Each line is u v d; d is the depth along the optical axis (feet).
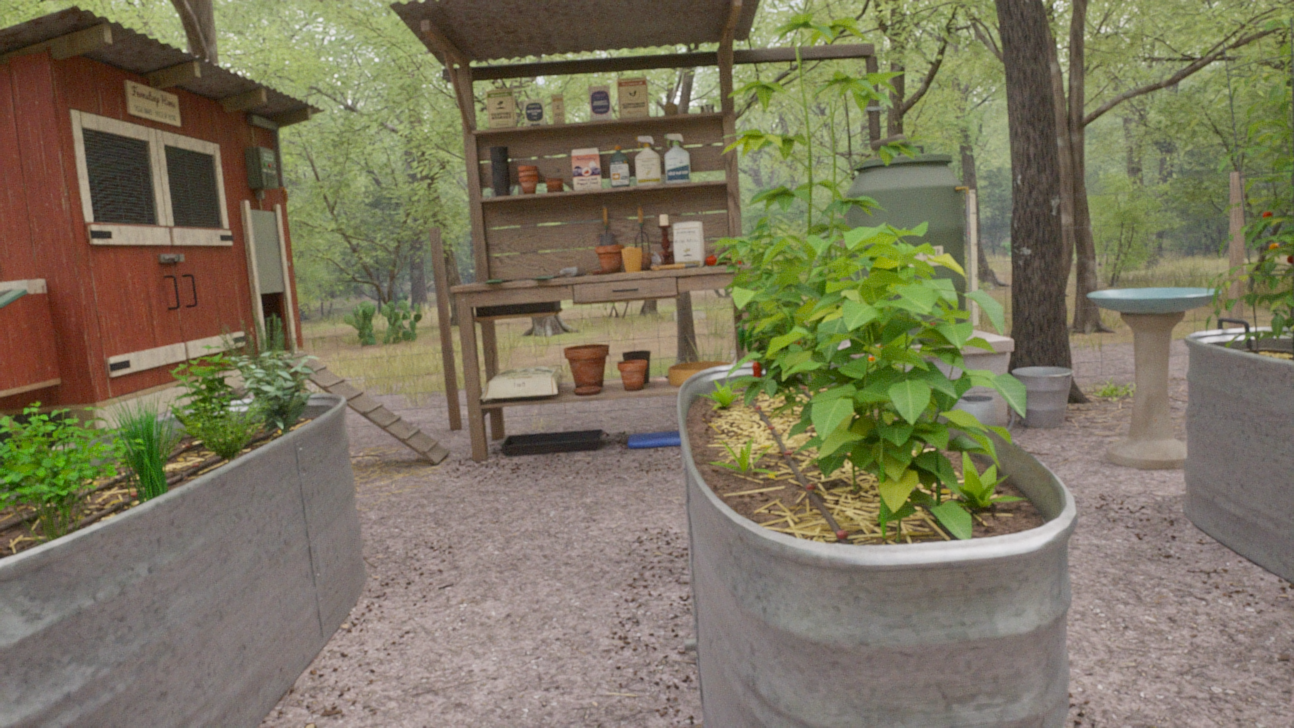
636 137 14.752
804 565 3.621
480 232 15.155
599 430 14.941
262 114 14.338
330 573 7.598
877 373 3.873
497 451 14.661
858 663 3.556
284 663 6.551
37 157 9.009
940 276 13.146
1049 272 14.684
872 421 4.157
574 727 5.810
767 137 5.406
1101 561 7.931
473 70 15.103
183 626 5.244
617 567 8.798
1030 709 3.575
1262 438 7.332
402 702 6.297
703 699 5.751
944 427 3.895
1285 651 5.951
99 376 9.473
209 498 5.667
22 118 8.951
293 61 32.131
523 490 12.035
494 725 5.901
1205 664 5.901
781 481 5.338
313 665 6.990
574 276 13.943
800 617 3.674
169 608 5.134
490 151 14.778
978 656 3.513
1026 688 3.578
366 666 6.921
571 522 10.417
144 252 10.504
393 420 14.223
